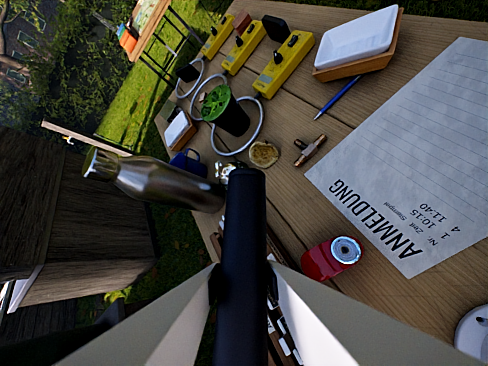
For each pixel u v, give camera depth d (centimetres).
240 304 7.9
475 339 18.3
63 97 427.9
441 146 24.2
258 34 51.8
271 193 37.9
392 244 24.5
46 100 426.1
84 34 378.5
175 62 288.0
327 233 29.7
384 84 30.5
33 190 137.5
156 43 384.2
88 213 156.8
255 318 7.7
